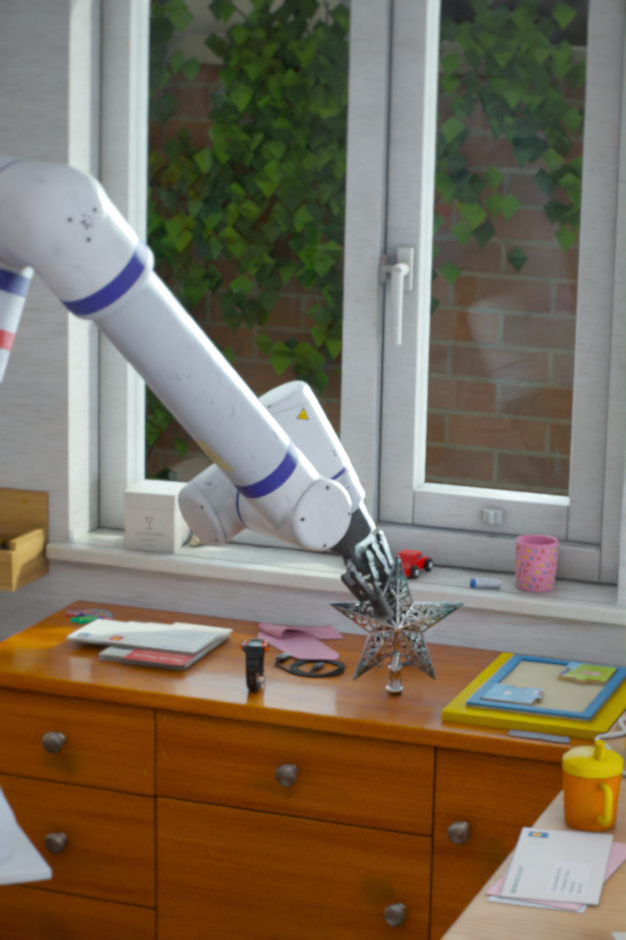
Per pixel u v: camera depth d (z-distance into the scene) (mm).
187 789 3525
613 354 3718
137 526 3921
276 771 3437
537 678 3550
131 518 3920
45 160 3829
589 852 2788
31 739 3591
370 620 3472
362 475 3899
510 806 3365
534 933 2561
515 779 3353
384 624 3470
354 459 3897
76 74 3803
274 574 3830
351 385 3869
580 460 3798
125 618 3864
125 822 3572
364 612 3492
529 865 2743
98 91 3888
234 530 3297
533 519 3846
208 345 3037
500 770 3357
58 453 3943
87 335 3955
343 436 3894
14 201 2842
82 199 2837
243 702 3452
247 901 3537
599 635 3715
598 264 3715
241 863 3525
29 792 3614
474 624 3778
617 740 3209
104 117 3898
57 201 2824
